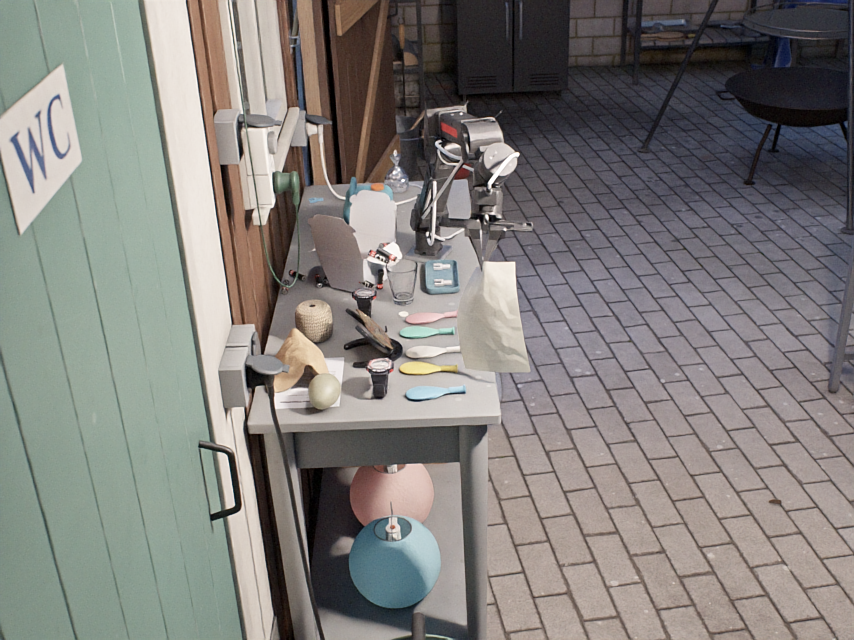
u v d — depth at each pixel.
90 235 1.083
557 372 3.505
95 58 1.125
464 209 2.728
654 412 3.270
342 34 3.770
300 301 2.294
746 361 3.521
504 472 3.025
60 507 0.965
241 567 1.792
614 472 3.005
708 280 4.071
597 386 3.418
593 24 6.824
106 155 1.152
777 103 5.116
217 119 1.715
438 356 2.058
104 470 1.099
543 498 2.912
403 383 1.973
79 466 1.021
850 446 3.071
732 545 2.710
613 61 6.944
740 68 6.759
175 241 1.451
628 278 4.113
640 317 3.824
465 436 1.916
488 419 1.870
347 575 2.376
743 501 2.869
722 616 2.489
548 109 6.131
